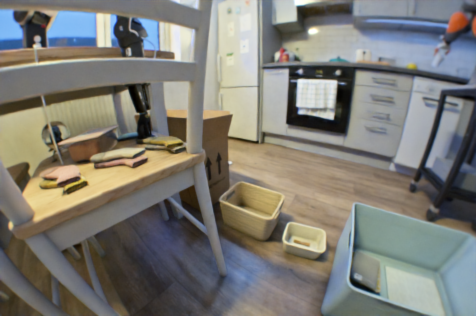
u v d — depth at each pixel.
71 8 0.088
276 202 0.717
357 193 0.880
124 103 1.014
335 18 1.302
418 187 0.846
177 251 0.567
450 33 0.476
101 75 0.146
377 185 0.940
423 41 0.850
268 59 1.604
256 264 0.519
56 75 0.107
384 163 1.160
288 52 1.480
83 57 0.284
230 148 1.726
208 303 0.385
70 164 0.279
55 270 0.134
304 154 1.538
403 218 0.386
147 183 0.246
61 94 0.587
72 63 0.115
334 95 1.139
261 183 1.057
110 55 0.329
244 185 0.792
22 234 0.103
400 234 0.399
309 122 1.415
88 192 0.185
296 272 0.474
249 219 0.599
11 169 0.244
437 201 0.508
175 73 0.224
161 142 0.350
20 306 0.205
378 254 0.462
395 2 0.731
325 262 0.493
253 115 1.737
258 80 1.579
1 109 0.356
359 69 1.021
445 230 0.288
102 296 0.221
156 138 0.374
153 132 0.539
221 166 0.841
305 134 1.519
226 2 1.397
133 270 0.462
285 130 1.639
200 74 0.255
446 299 0.216
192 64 0.239
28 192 0.165
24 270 0.314
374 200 0.793
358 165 1.266
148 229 0.664
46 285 0.306
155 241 0.604
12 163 0.522
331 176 1.106
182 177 0.324
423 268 0.343
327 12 1.284
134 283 0.416
